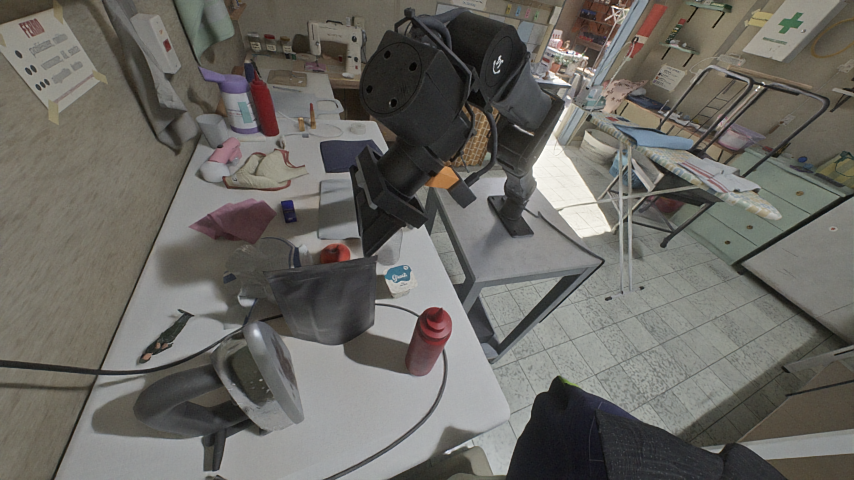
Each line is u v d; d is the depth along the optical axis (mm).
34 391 331
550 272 707
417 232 735
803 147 2108
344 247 586
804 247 1904
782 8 2030
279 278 352
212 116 1049
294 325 449
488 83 258
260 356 273
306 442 387
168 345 427
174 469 345
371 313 490
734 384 1513
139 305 477
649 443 276
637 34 2703
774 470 286
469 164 2648
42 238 367
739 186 1257
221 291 521
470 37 233
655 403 1356
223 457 361
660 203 2755
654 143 1475
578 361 1443
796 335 1874
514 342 1141
